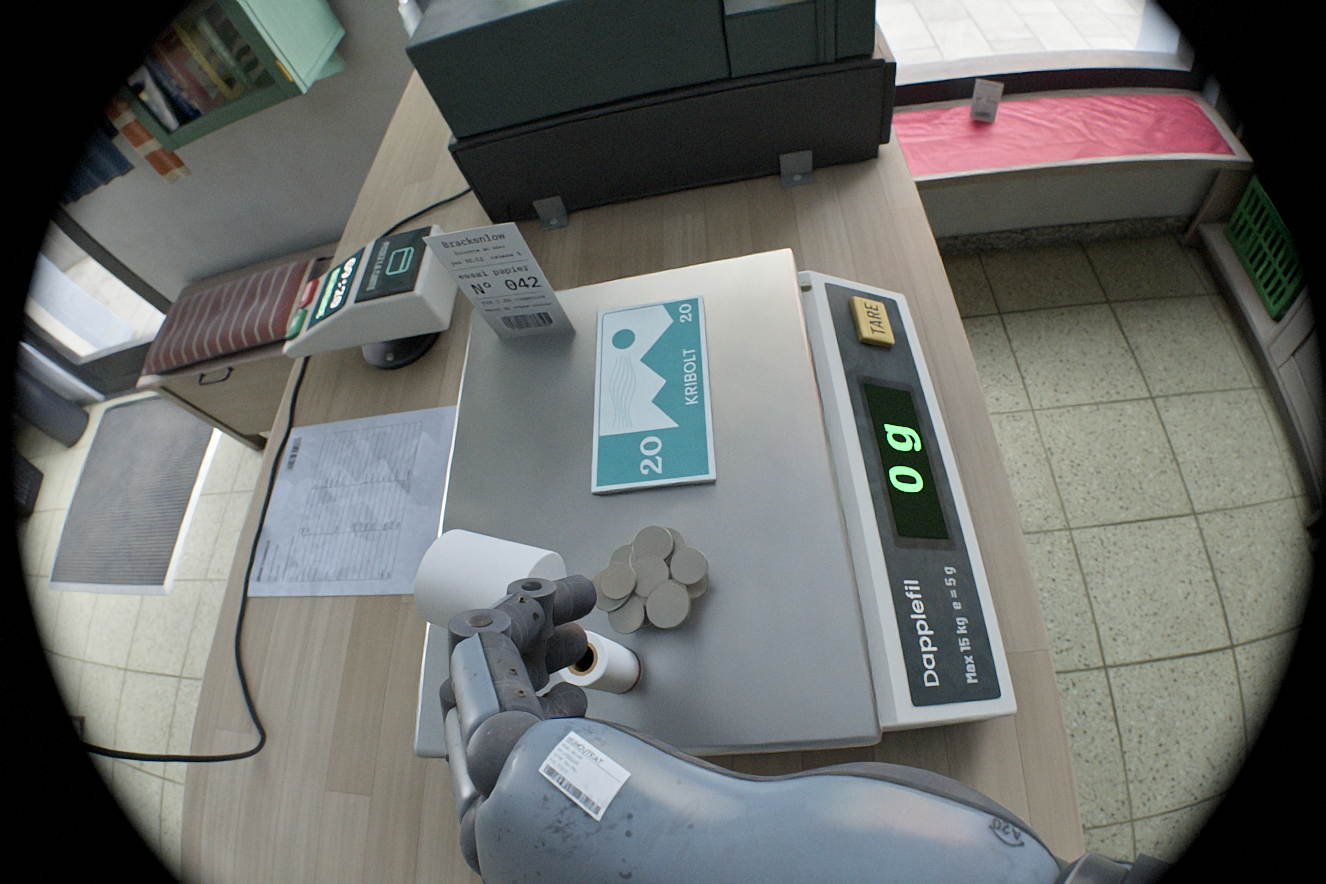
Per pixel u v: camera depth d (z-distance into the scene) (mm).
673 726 260
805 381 327
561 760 98
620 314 372
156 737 1426
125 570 1728
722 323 358
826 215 512
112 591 1707
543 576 272
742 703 259
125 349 1935
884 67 445
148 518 1807
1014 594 341
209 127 921
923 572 303
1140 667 1034
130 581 1700
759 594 279
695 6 409
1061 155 1086
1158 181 1301
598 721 106
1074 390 1321
